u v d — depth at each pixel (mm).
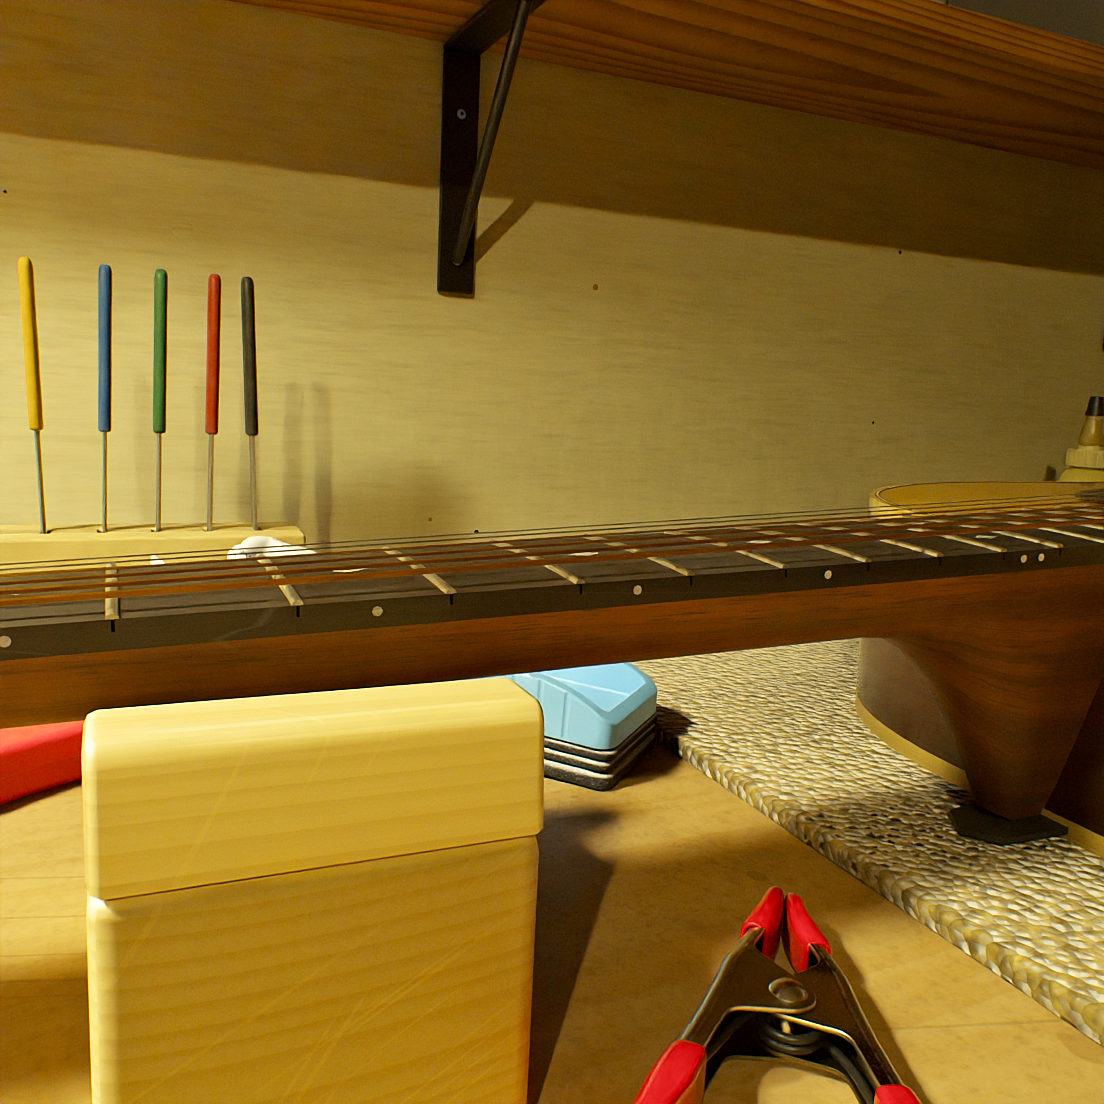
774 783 329
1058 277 870
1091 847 288
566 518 714
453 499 677
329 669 184
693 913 257
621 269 699
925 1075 200
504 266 664
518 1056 171
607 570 212
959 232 816
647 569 214
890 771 344
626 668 371
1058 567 253
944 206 805
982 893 261
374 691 165
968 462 863
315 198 608
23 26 533
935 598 239
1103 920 250
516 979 168
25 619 165
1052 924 247
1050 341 878
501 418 681
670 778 347
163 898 143
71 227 558
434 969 162
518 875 165
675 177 704
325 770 150
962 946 244
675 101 694
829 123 748
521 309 674
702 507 759
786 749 361
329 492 642
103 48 550
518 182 658
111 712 149
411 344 647
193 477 606
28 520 574
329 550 648
